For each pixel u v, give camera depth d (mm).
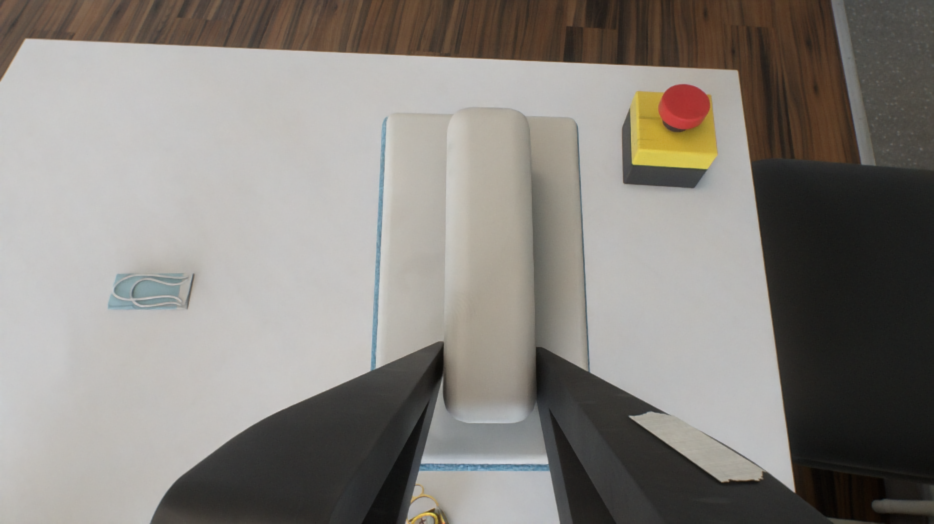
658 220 467
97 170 517
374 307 148
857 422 573
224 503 55
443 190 149
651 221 467
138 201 500
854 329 600
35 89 564
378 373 99
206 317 450
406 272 143
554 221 148
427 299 141
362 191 493
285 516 55
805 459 654
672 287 441
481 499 383
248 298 455
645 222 467
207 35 1629
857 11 1546
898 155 1344
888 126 1381
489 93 534
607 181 486
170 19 1664
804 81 1452
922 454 566
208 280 464
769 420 395
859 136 1370
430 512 366
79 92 559
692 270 447
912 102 1408
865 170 705
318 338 437
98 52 582
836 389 581
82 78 567
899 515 997
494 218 120
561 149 153
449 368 114
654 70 536
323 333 439
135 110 546
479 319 114
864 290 616
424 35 1587
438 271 143
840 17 1537
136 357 438
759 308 431
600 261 454
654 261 451
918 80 1436
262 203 493
